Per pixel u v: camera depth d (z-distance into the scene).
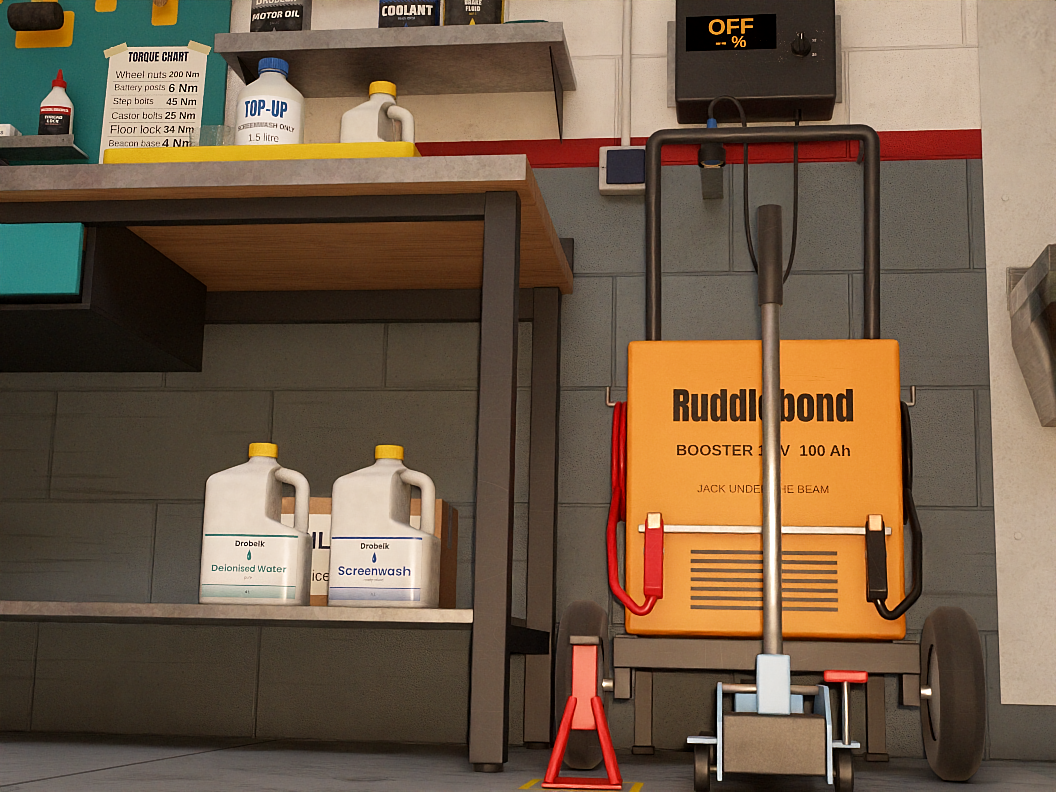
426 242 2.519
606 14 2.954
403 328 2.890
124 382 2.945
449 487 2.821
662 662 2.181
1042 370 2.576
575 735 2.103
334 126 2.986
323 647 2.797
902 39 2.866
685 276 2.837
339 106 2.992
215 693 2.807
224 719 2.796
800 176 2.843
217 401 2.912
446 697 2.750
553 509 2.718
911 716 2.638
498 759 2.078
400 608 2.206
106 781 1.805
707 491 2.258
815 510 2.232
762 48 2.763
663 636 2.332
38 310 2.340
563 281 2.757
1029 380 2.681
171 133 2.996
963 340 2.747
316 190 2.250
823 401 2.260
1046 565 2.651
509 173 2.177
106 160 2.302
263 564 2.350
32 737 2.672
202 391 2.920
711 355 2.295
